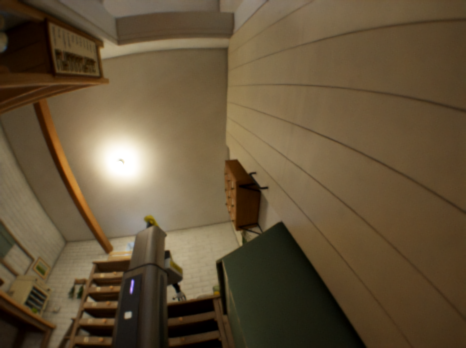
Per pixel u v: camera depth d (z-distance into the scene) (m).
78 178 1.929
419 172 0.226
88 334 1.115
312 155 0.547
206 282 1.984
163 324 0.690
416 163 0.231
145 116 1.830
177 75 1.701
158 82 1.685
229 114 1.569
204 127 2.083
